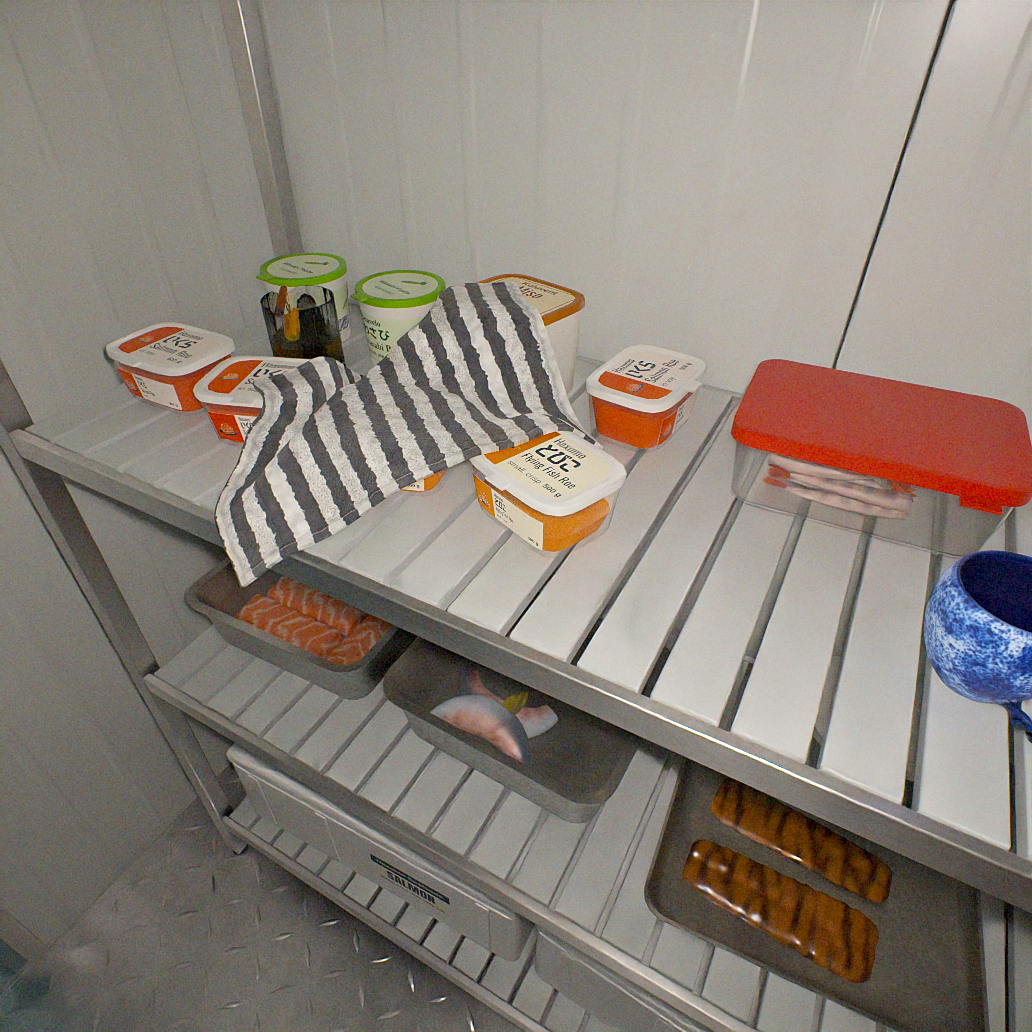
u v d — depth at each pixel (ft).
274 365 2.339
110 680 3.821
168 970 3.927
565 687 1.567
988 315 2.086
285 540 1.887
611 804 2.741
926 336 2.200
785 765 1.365
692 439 2.337
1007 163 1.870
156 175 3.172
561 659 1.586
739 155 2.178
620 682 1.527
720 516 1.999
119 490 2.183
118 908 4.191
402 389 2.150
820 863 2.492
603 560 1.846
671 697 1.491
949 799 1.304
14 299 2.812
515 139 2.508
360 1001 3.807
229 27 2.723
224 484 2.152
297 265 2.841
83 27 2.729
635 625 1.659
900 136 1.952
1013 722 1.368
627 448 2.292
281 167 3.051
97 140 2.903
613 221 2.497
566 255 2.662
